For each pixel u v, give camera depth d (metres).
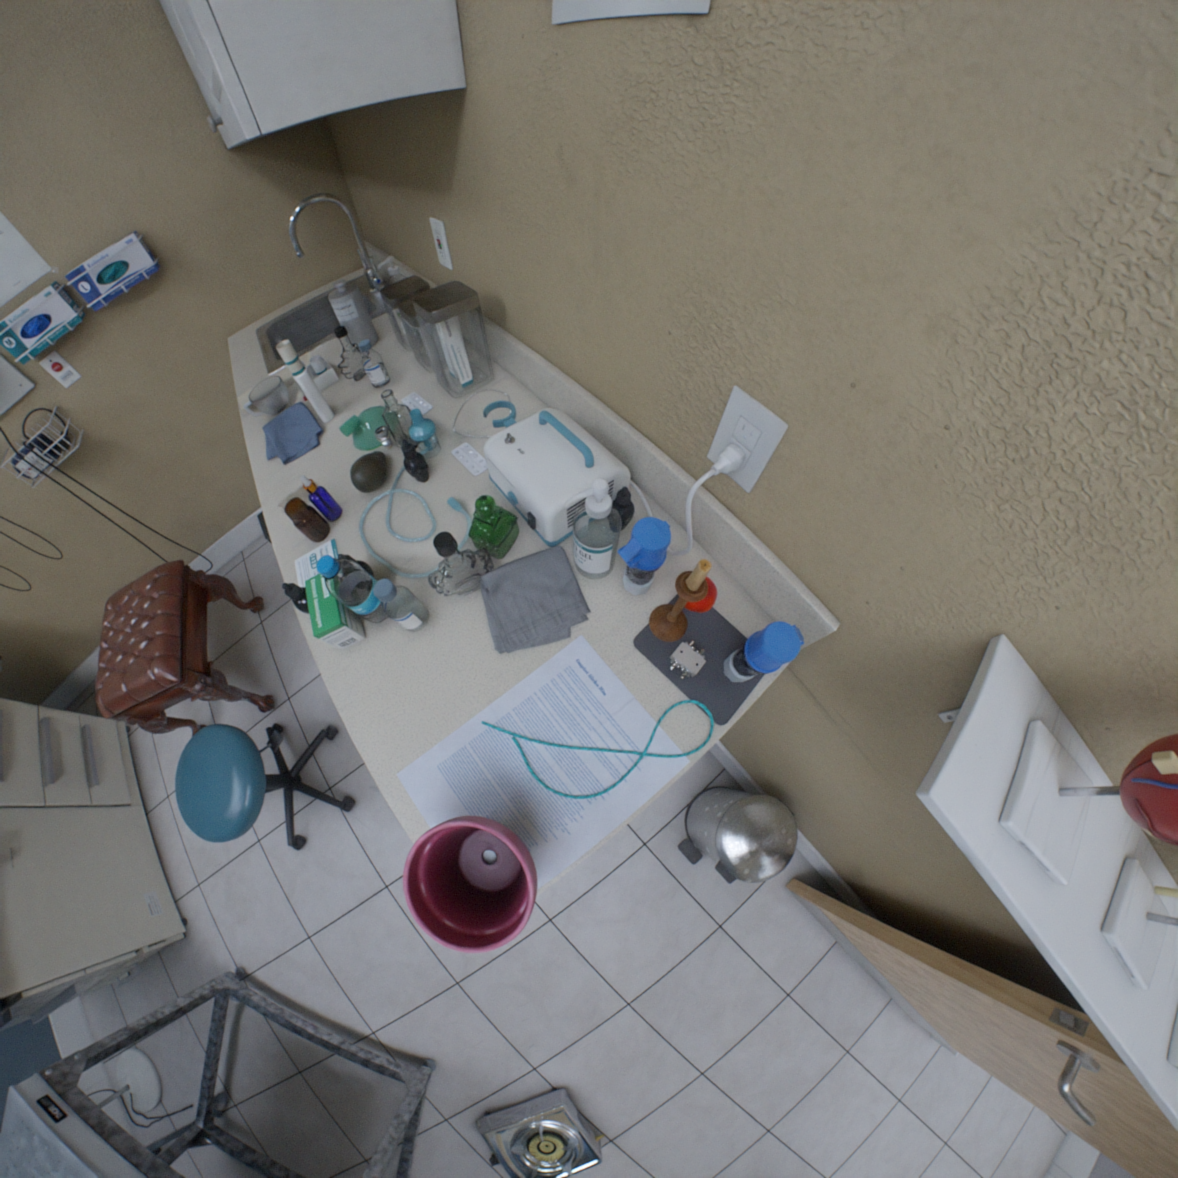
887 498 0.327
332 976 0.900
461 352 0.720
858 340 0.261
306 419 0.727
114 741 1.058
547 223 0.440
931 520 0.297
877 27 0.096
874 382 0.272
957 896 0.511
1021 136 0.089
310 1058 0.736
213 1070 0.585
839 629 0.488
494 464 0.585
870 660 0.464
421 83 0.298
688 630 0.567
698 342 0.403
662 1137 0.688
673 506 0.626
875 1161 0.554
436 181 0.544
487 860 0.428
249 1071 0.661
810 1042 0.832
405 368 0.827
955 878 0.496
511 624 0.558
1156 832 0.110
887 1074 0.728
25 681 0.930
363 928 0.998
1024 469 0.201
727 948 1.021
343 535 0.624
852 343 0.267
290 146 0.667
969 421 0.222
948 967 0.437
